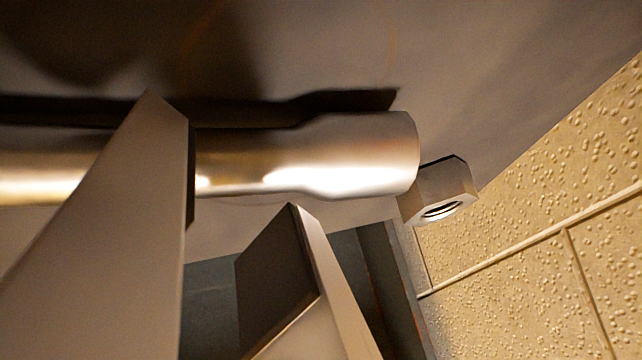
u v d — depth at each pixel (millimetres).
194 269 502
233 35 83
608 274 268
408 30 95
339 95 109
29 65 79
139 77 86
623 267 258
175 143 63
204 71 89
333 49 93
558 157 280
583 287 287
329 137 102
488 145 171
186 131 70
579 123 261
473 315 419
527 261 329
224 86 94
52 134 84
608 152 249
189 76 89
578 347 305
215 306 501
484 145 169
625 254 254
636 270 251
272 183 103
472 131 153
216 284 505
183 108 98
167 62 84
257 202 157
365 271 555
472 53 110
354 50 95
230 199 148
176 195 53
